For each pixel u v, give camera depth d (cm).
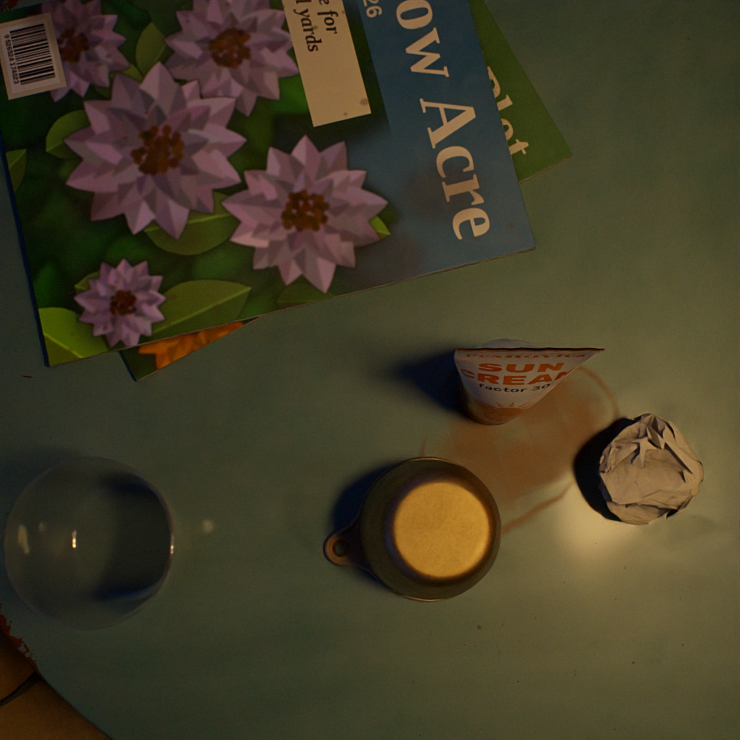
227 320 58.8
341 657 57.3
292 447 58.9
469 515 51.3
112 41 61.1
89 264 59.3
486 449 58.7
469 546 51.1
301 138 60.3
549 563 57.9
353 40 61.1
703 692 56.9
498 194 59.8
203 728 56.8
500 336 59.7
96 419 59.1
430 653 57.3
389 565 51.8
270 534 58.2
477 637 57.4
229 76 60.8
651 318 59.8
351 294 60.0
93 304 59.0
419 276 59.3
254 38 61.1
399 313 59.9
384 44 61.0
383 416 59.1
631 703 56.9
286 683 57.1
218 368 59.5
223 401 59.2
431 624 57.5
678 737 56.6
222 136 60.3
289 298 59.0
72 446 58.9
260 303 59.0
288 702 57.0
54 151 60.2
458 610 57.6
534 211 60.7
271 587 57.8
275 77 60.8
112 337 58.7
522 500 58.4
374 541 52.6
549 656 57.2
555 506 58.3
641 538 58.1
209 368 59.5
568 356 46.9
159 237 59.5
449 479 51.6
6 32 61.2
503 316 59.8
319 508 58.4
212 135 60.3
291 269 59.2
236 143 60.2
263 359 59.5
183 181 60.0
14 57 61.0
